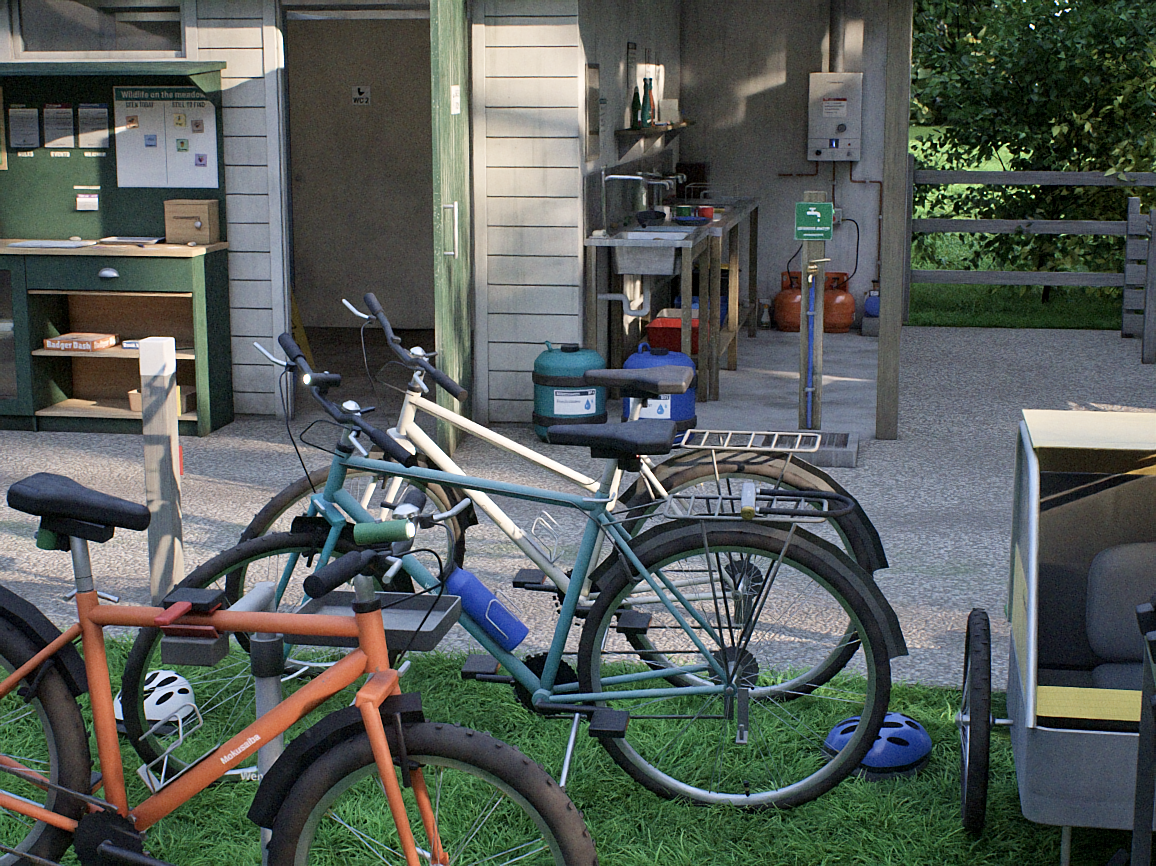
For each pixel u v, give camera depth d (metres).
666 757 4.584
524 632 4.182
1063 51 12.318
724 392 9.963
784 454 4.757
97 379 9.223
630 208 10.155
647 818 4.148
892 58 8.329
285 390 9.116
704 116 12.377
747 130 12.345
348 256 11.429
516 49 8.613
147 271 8.601
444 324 7.973
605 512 4.095
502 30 8.608
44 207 9.093
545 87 8.621
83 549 2.682
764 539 4.029
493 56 8.637
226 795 4.333
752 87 12.287
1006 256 13.874
